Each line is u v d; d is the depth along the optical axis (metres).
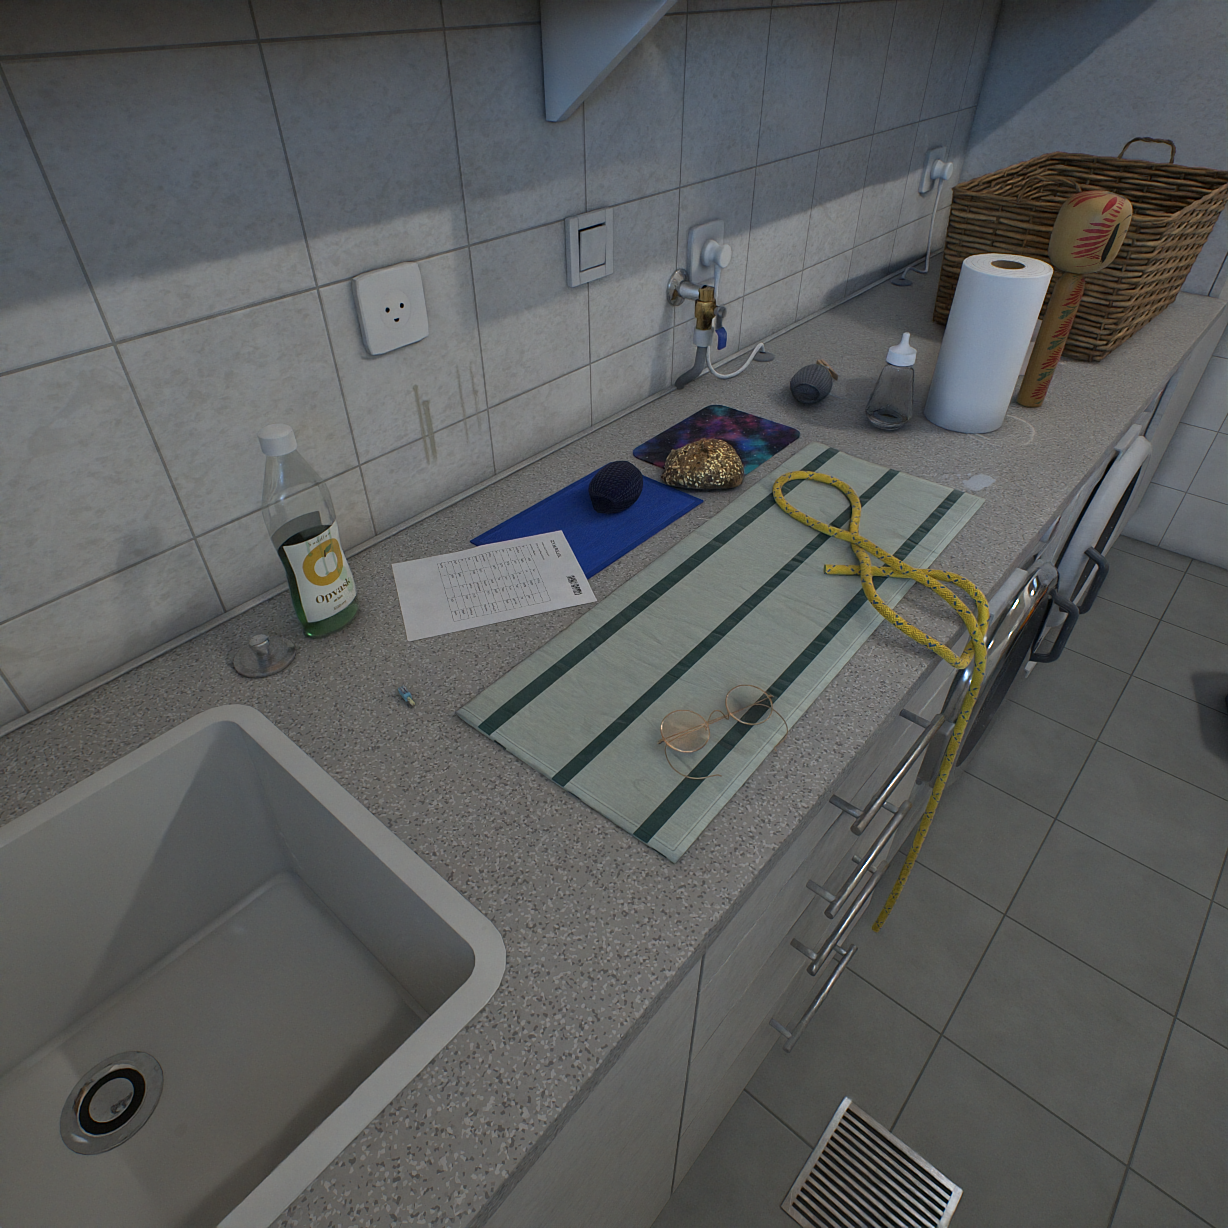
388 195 0.806
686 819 0.648
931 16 1.462
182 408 0.740
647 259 1.147
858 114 1.413
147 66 0.613
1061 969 1.463
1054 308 1.163
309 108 0.715
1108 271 1.294
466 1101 0.491
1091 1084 1.313
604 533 0.979
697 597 0.876
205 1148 0.673
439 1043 0.516
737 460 1.059
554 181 0.960
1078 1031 1.378
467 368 0.979
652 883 0.607
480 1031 0.523
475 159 0.865
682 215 1.165
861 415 1.235
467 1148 0.471
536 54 0.868
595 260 1.053
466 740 0.721
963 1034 1.376
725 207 1.235
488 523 1.003
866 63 1.364
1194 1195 1.193
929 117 1.621
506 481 1.085
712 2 1.033
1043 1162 1.228
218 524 0.816
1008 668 1.534
